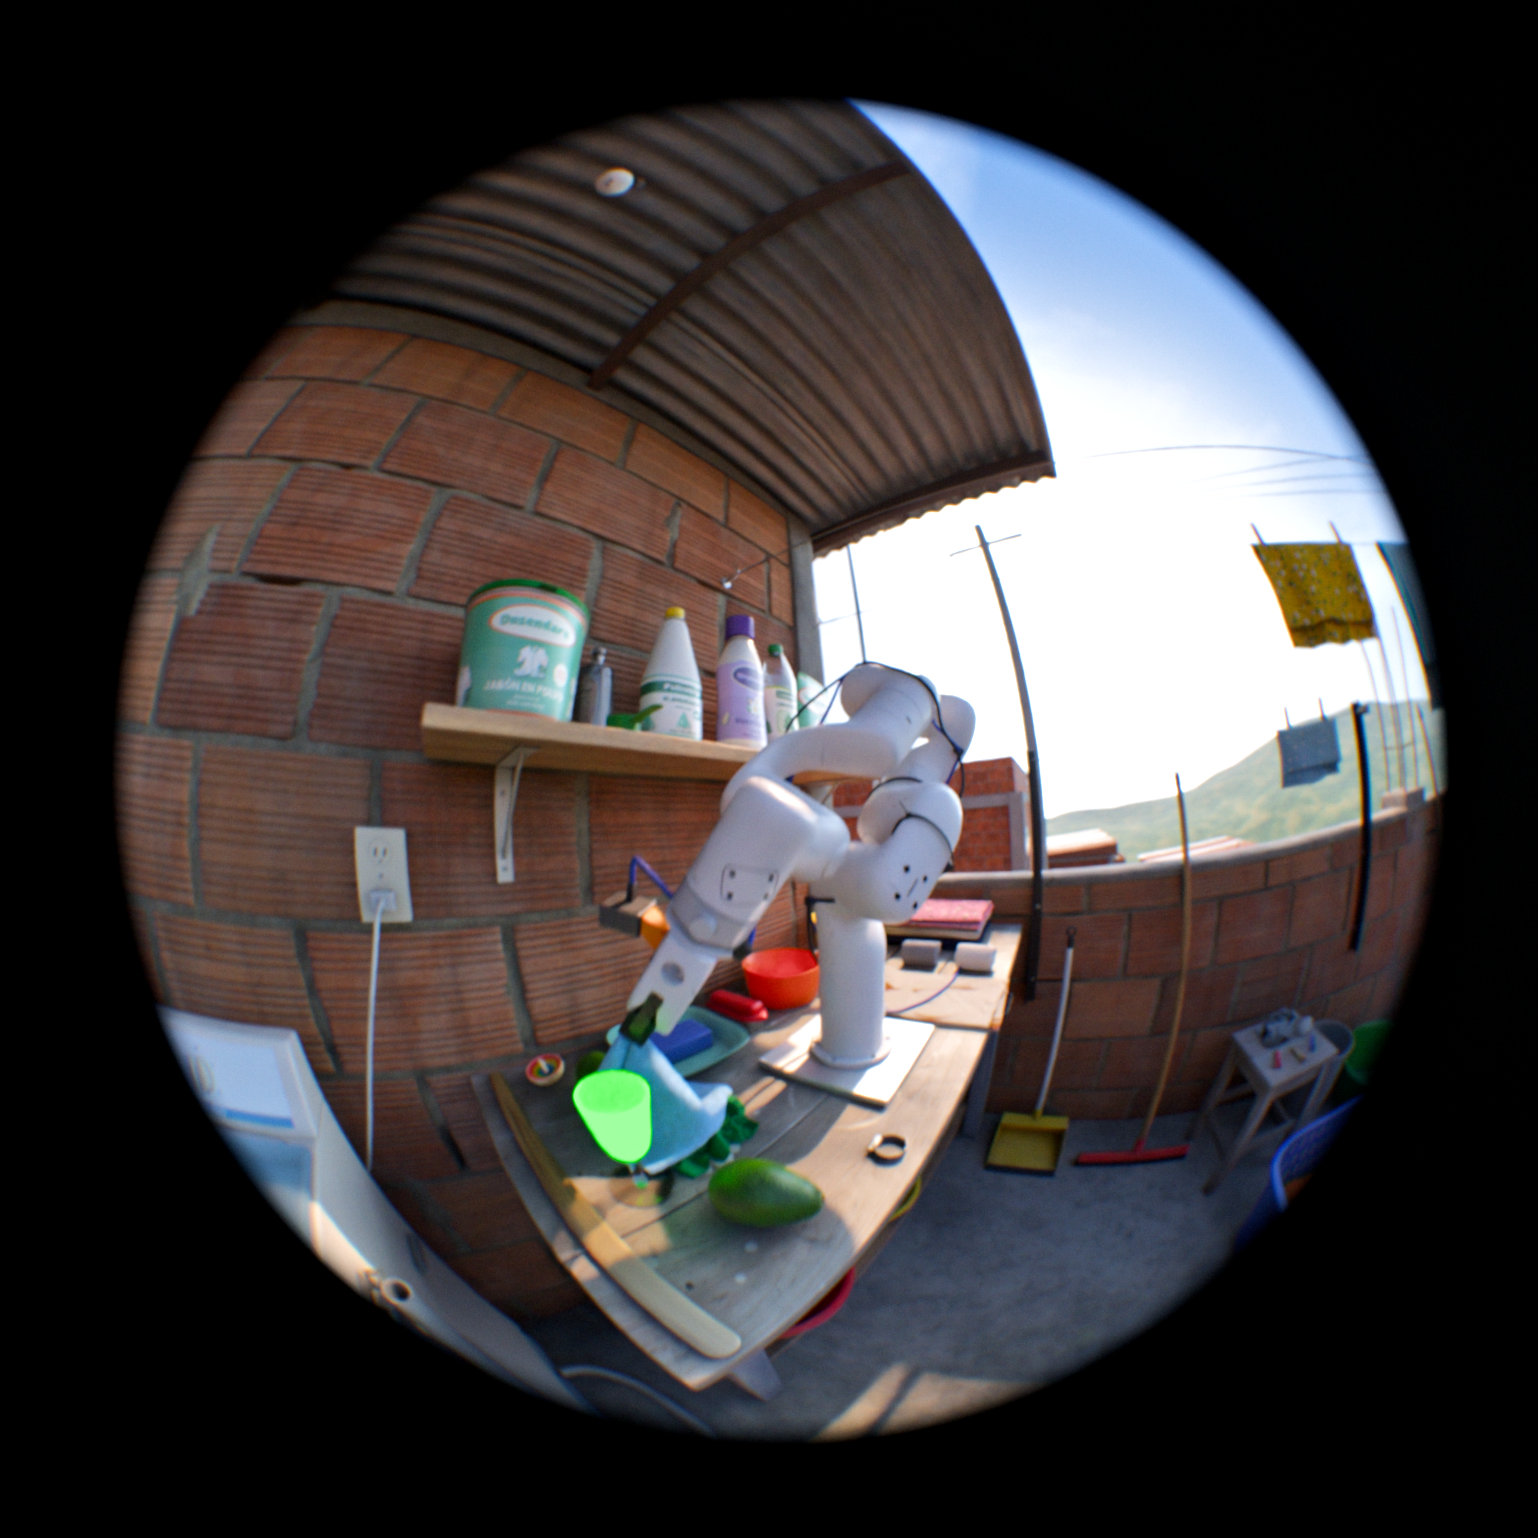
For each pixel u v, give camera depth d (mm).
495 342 314
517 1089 314
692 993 281
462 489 375
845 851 365
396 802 326
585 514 568
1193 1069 444
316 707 232
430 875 351
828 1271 115
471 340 266
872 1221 167
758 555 975
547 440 484
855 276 330
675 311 414
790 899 910
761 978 642
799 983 639
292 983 140
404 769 339
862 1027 437
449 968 341
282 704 185
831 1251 137
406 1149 166
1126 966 725
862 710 450
